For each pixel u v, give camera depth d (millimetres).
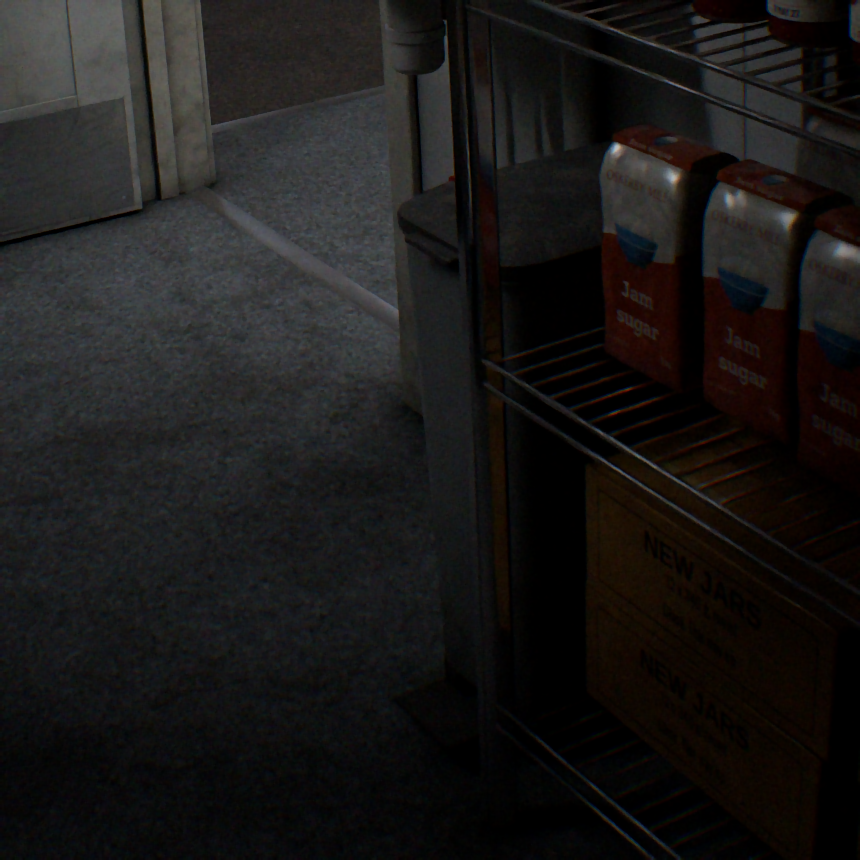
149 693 2184
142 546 2497
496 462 1781
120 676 2221
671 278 1623
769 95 1996
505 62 2436
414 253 1965
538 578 1935
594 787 1715
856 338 1424
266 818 1955
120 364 3018
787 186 1529
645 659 1744
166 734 2107
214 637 2286
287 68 4391
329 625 2292
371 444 2714
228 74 4382
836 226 1449
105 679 2217
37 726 2136
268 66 4415
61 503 2618
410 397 2799
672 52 1418
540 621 1951
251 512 2561
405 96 2643
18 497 2641
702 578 1637
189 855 1906
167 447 2750
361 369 2939
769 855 1824
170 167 3667
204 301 3221
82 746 2095
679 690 1700
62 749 2092
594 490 1768
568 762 1753
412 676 2178
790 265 1503
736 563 1591
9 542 2528
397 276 2763
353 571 2403
